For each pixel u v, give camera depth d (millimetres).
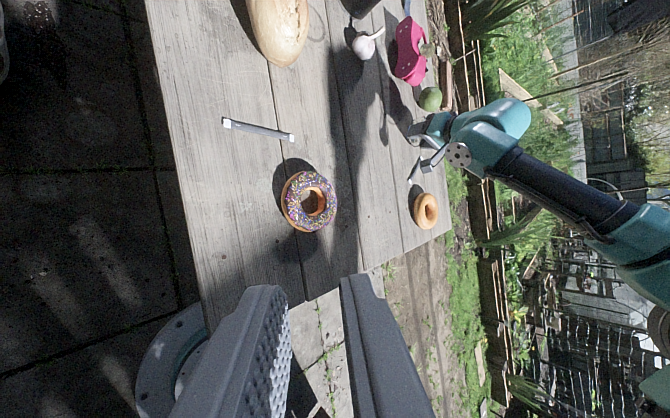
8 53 616
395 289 1781
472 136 353
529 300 4440
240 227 308
